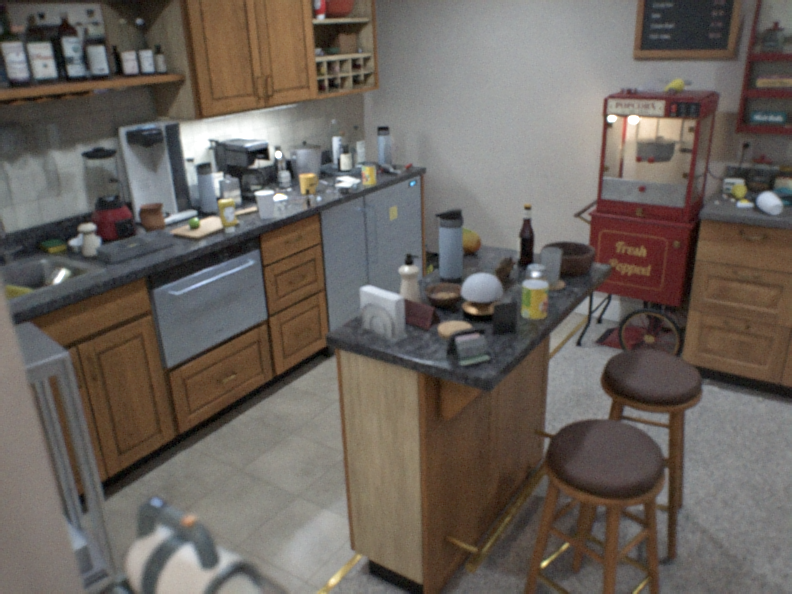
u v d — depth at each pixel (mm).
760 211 3103
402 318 1954
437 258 4740
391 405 1989
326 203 3509
